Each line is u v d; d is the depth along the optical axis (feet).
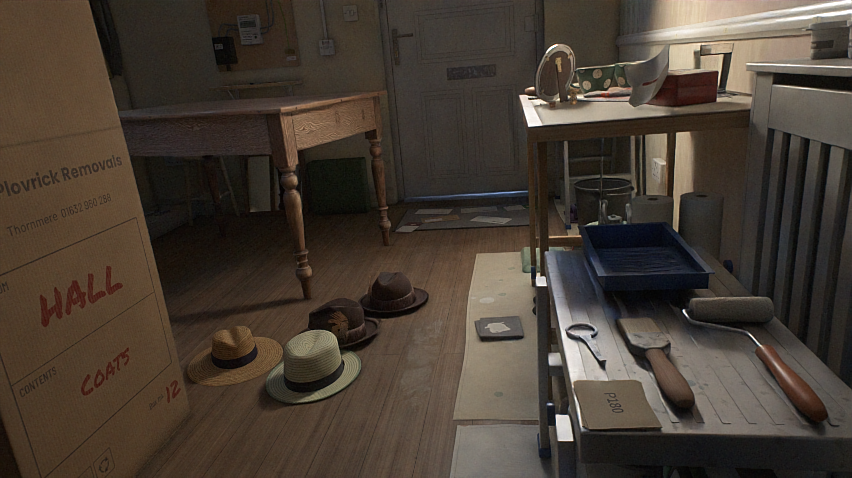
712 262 3.427
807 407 1.977
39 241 3.772
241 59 12.079
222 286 8.612
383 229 9.700
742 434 1.949
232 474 4.525
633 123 4.016
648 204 4.035
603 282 2.971
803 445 1.924
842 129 2.811
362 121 8.746
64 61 4.053
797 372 2.272
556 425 2.281
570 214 10.548
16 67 3.666
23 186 3.672
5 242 3.529
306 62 11.963
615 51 11.150
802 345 2.459
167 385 5.037
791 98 3.290
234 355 6.041
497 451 4.494
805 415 1.995
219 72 12.264
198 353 6.568
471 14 11.662
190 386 5.877
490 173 12.590
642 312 2.865
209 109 7.774
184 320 7.510
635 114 4.202
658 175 8.032
